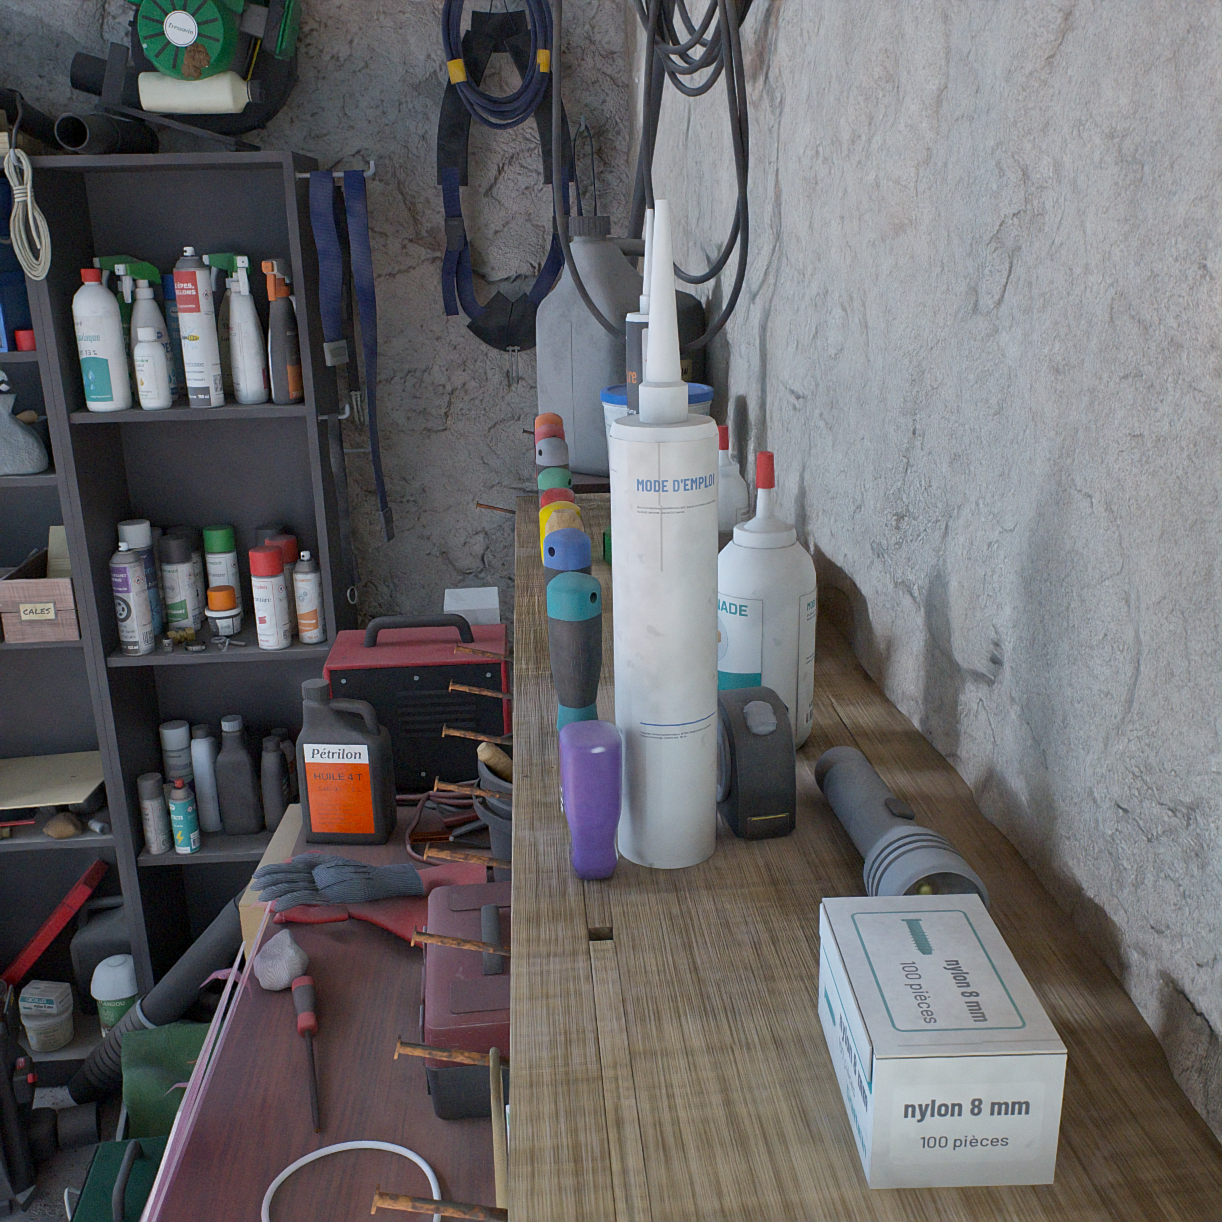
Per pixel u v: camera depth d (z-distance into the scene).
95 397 2.304
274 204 2.479
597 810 0.582
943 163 0.679
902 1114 0.398
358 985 1.614
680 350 1.219
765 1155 0.422
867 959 0.441
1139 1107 0.441
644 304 1.189
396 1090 1.417
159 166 2.249
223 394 2.355
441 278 2.518
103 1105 2.683
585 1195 0.407
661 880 0.599
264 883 1.683
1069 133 0.515
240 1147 1.335
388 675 2.076
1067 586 0.526
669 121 1.847
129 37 2.435
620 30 2.476
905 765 0.717
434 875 1.818
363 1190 1.272
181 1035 2.571
